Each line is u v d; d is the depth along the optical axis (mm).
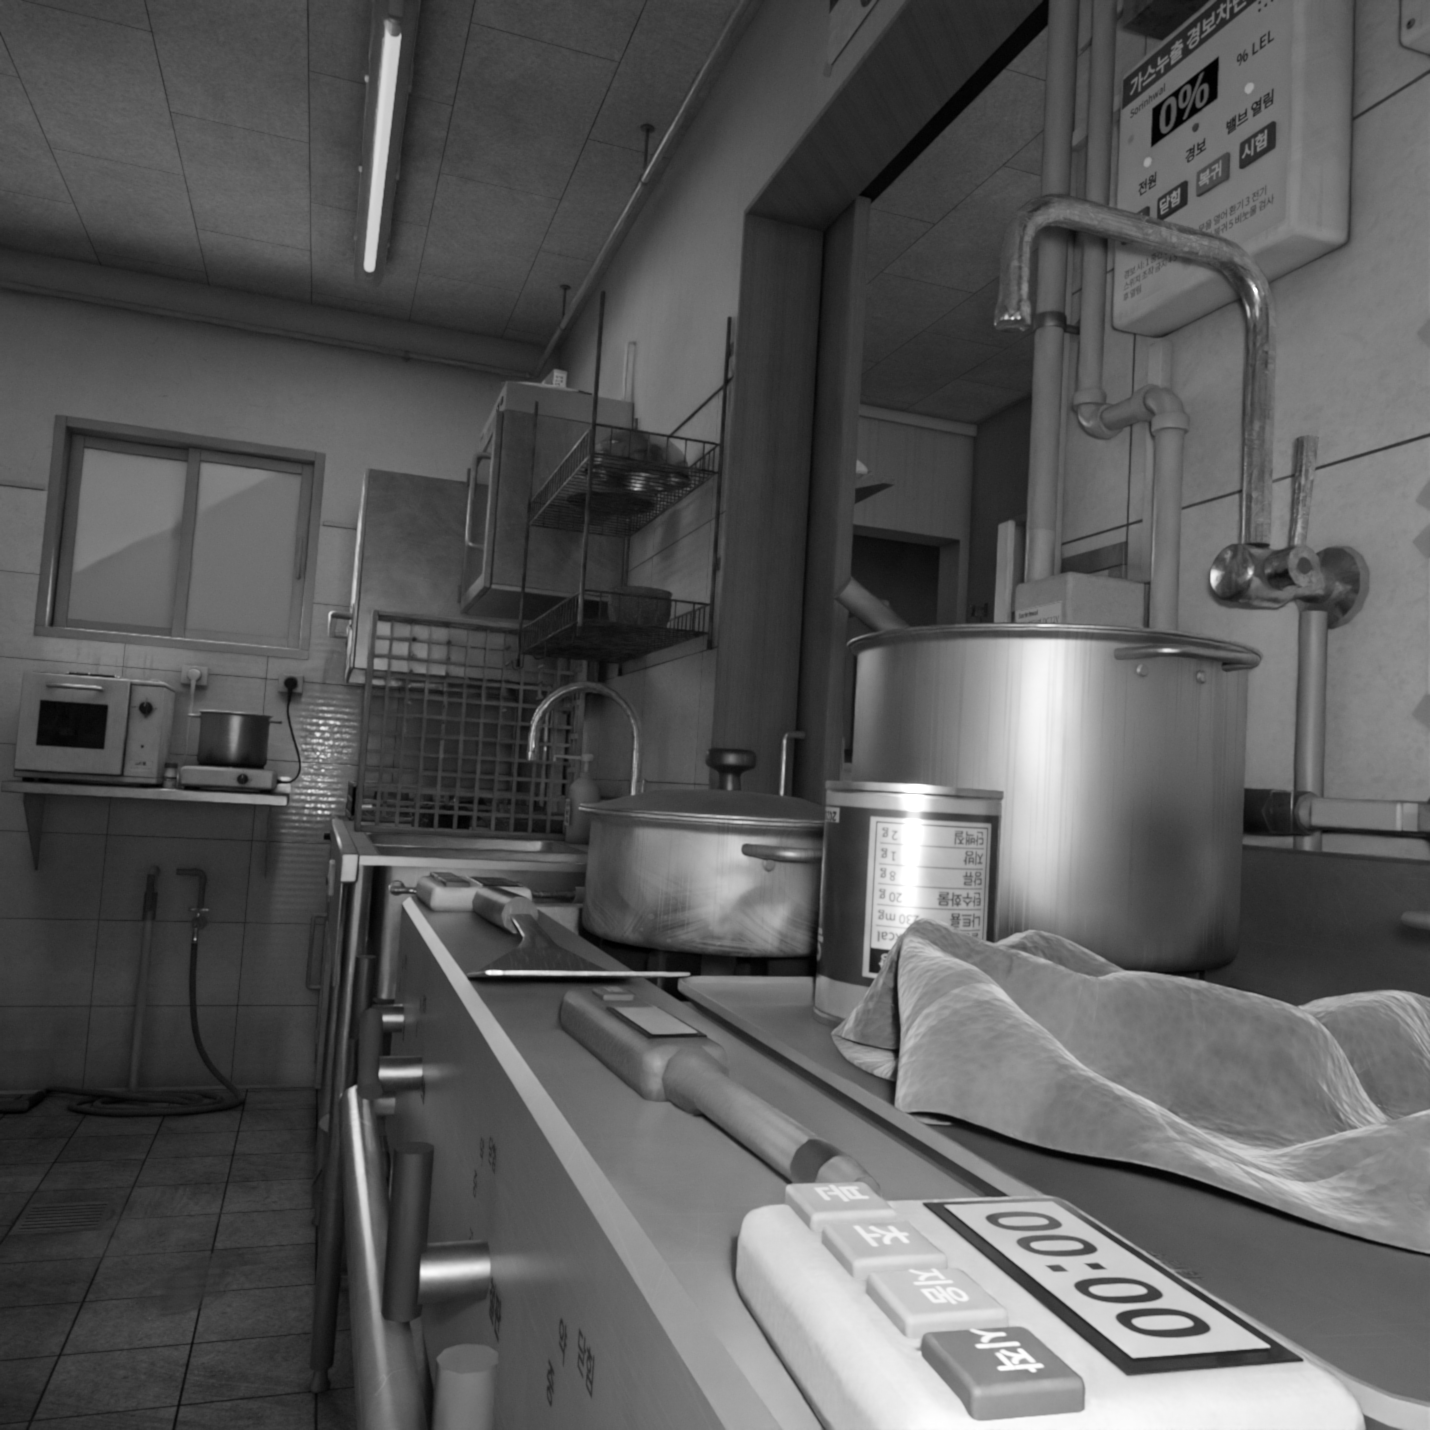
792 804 675
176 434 3504
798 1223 197
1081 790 666
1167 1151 274
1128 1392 147
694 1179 266
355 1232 519
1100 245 1020
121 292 3473
